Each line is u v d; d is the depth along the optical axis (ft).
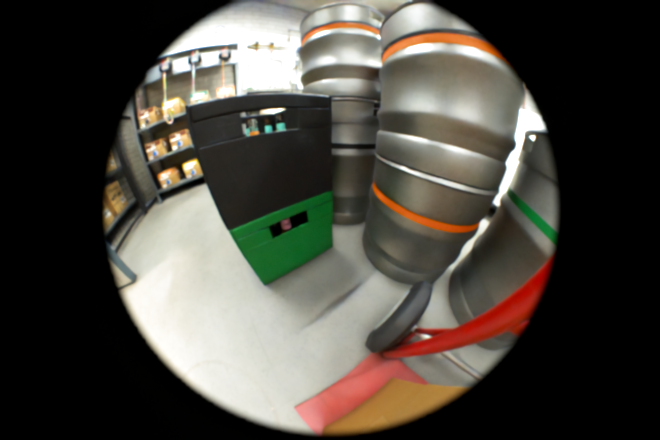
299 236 1.307
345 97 1.228
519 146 1.312
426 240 0.960
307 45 1.000
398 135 0.852
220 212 0.754
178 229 1.958
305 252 1.471
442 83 0.467
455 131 0.552
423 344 0.383
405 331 0.537
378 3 2.270
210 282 1.241
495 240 0.702
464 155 0.573
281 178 0.946
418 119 0.661
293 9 2.718
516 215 0.504
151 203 2.692
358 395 0.491
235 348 0.732
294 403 0.433
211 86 3.213
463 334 0.221
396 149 0.890
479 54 0.235
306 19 0.796
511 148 0.438
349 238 1.950
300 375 0.641
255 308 1.097
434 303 1.074
